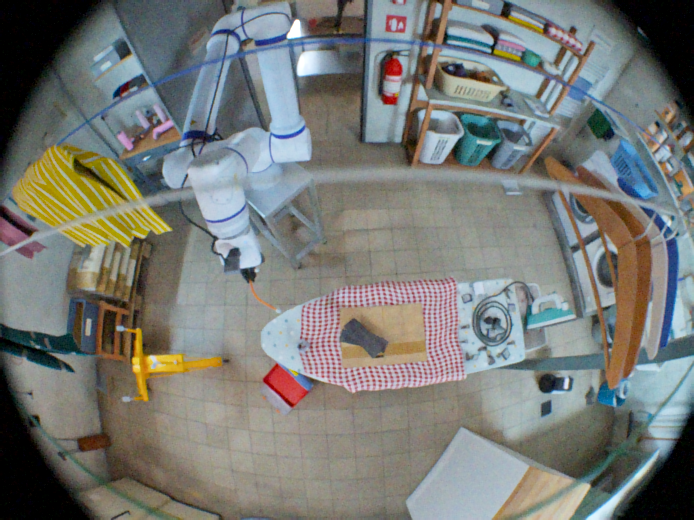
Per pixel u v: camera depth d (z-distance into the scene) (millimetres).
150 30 466
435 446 1517
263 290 1925
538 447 1431
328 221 2134
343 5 1835
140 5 332
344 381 905
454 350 949
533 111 1533
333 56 2830
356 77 2950
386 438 1551
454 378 912
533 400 1597
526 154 2511
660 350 338
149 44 502
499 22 1082
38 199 211
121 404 1487
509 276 1978
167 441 1429
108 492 732
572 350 1725
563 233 2032
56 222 282
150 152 1509
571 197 1823
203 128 505
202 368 1611
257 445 1503
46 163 165
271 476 1413
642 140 985
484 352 943
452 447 1452
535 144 2322
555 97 1627
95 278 1278
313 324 985
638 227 227
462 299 1023
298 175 110
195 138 458
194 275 1958
